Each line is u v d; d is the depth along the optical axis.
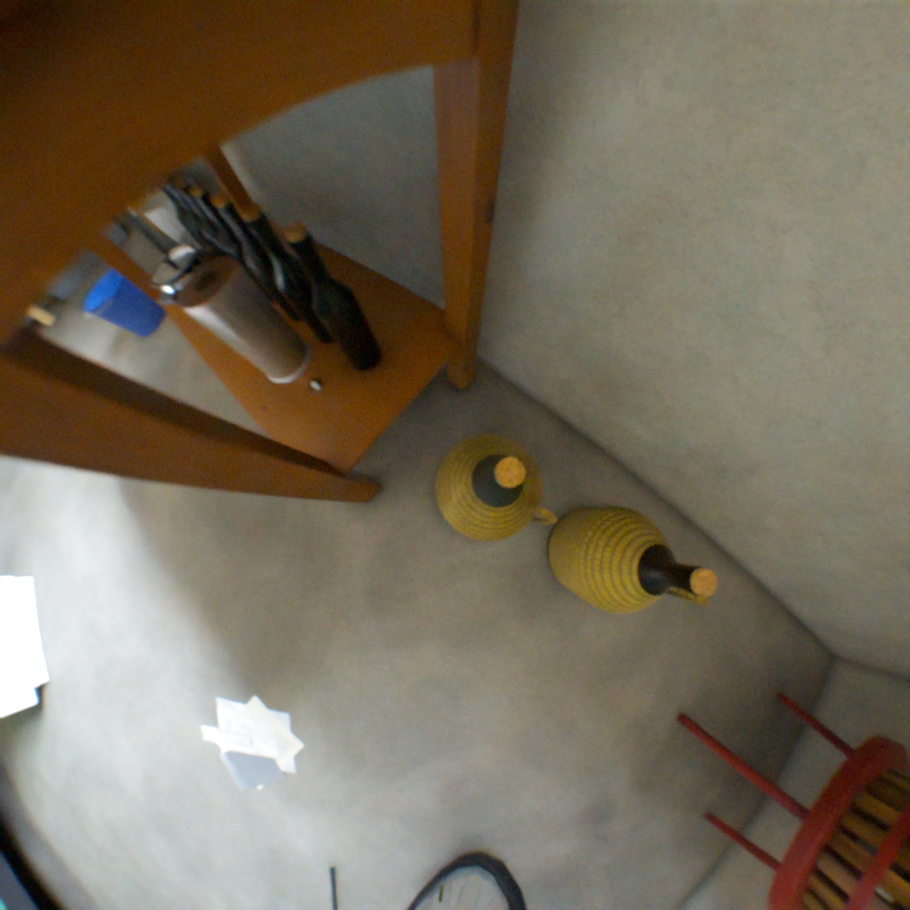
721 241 0.206
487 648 0.604
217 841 0.375
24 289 0.050
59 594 0.574
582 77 0.159
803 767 0.364
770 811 0.342
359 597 0.638
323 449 0.490
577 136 0.214
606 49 0.127
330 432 0.499
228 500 0.702
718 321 0.275
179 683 0.538
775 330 0.225
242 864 0.355
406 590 0.645
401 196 0.445
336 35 0.074
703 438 0.441
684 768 0.469
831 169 0.091
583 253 0.339
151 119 0.054
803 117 0.081
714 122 0.129
